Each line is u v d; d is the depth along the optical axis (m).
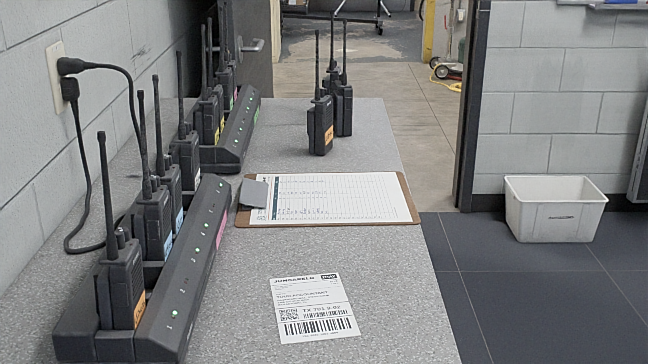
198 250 0.916
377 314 0.861
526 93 2.936
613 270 2.675
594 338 2.261
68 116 1.148
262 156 1.389
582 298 2.487
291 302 0.884
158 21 1.777
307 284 0.925
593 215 2.819
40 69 1.035
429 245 2.868
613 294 2.512
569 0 2.752
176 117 1.637
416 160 3.801
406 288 0.918
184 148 1.050
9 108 0.932
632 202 2.934
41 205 1.037
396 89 5.218
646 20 2.807
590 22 2.809
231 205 1.167
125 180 1.271
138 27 1.585
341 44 6.831
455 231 2.989
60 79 1.100
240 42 1.947
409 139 4.133
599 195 2.859
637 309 2.420
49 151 1.068
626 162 3.074
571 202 2.786
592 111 2.971
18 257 0.959
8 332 0.825
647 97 2.793
